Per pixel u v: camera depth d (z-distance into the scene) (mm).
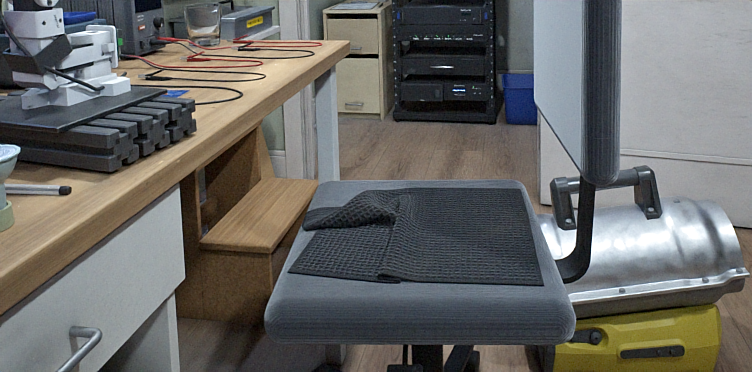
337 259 939
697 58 1960
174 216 672
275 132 2401
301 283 881
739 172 1957
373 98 3233
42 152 628
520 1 3673
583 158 827
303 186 1861
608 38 793
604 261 1277
